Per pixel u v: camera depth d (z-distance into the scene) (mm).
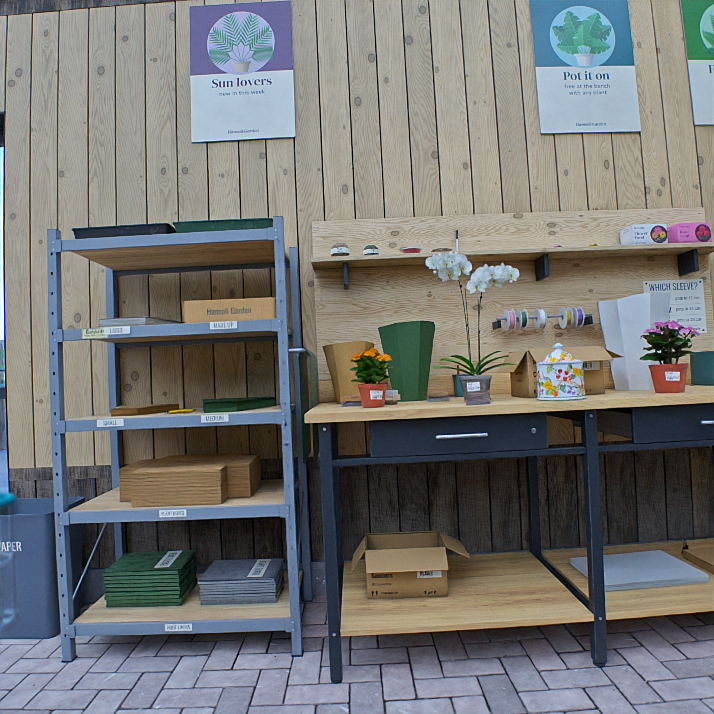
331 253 2301
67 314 2407
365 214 2427
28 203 2426
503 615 1710
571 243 2406
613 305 2112
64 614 1873
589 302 2396
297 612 1848
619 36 2452
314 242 2403
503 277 1807
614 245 2243
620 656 1720
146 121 2442
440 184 2446
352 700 1572
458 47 2459
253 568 2094
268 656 1852
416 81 2453
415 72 2454
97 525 2378
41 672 1773
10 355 2400
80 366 2399
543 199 2433
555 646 1817
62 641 1842
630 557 2090
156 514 1864
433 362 2384
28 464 2381
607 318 2169
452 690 1595
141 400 2393
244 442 2388
